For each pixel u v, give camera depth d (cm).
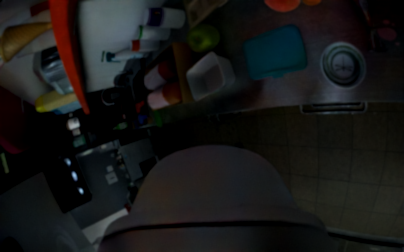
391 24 11.1
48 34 22.0
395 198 71.8
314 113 40.4
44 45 22.9
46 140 99.3
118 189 382.6
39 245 82.5
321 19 21.7
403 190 65.4
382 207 82.2
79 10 25.9
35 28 10.3
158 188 5.0
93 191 328.3
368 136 84.3
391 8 8.9
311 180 132.2
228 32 38.8
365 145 87.8
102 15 36.8
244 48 36.8
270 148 155.4
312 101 31.0
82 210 298.5
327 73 25.1
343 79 23.6
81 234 271.0
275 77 35.0
